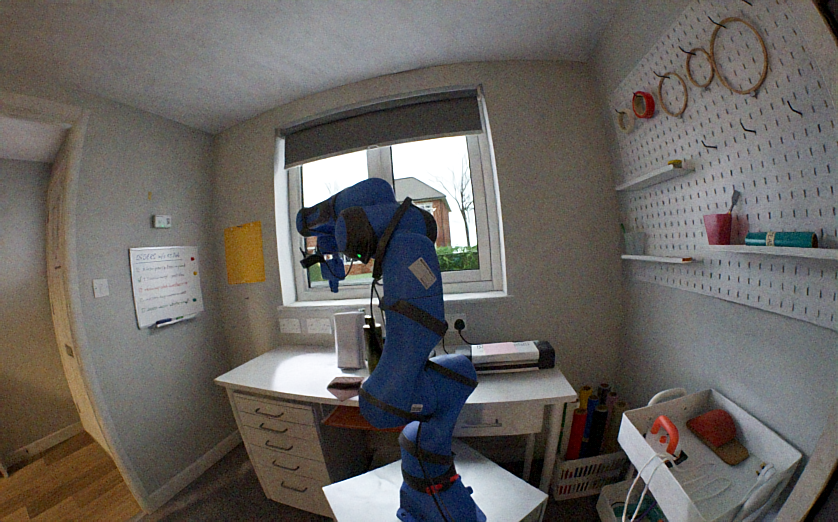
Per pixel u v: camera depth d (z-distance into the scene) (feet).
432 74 4.059
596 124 3.600
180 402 3.964
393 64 3.919
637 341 3.295
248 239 5.052
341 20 2.714
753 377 1.093
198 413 4.327
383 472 2.272
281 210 5.067
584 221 3.839
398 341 1.588
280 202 5.033
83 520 1.386
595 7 2.134
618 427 2.947
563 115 3.709
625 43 2.219
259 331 5.215
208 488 3.539
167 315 3.995
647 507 1.507
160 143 3.694
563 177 3.838
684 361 2.166
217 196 5.166
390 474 2.240
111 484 2.590
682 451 1.275
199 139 4.669
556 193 3.891
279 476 3.394
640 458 1.396
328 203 2.281
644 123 2.427
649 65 1.913
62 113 1.543
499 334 4.281
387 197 1.967
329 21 2.692
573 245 3.915
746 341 1.247
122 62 1.849
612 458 2.874
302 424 3.154
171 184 4.101
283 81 3.883
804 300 0.604
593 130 3.627
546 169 3.882
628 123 2.651
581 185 3.788
